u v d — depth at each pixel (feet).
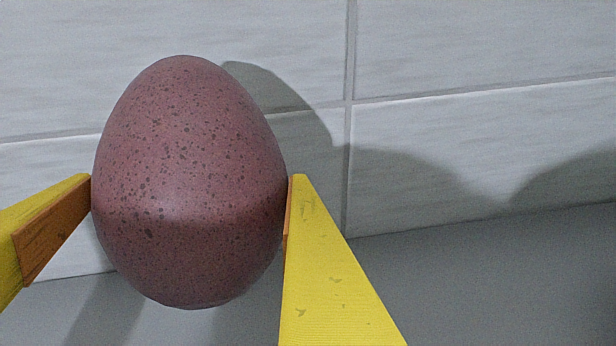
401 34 0.664
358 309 0.263
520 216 0.998
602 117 0.846
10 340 0.819
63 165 0.726
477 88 0.759
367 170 0.842
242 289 0.462
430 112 0.772
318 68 0.682
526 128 0.834
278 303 0.863
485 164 0.883
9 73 0.612
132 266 0.421
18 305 0.866
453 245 0.948
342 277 0.295
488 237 0.961
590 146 0.897
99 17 0.580
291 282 0.291
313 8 0.617
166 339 0.817
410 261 0.923
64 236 0.426
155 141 0.410
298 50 0.656
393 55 0.686
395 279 0.895
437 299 0.865
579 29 0.706
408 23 0.654
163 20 0.596
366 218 0.938
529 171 0.919
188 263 0.411
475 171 0.892
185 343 0.812
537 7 0.669
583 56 0.743
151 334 0.824
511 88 0.769
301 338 0.239
